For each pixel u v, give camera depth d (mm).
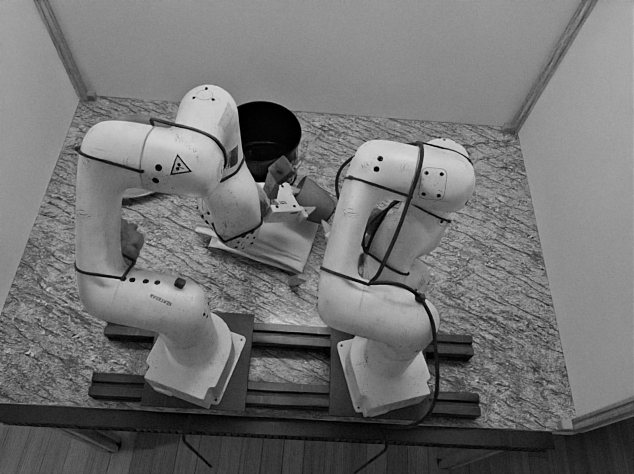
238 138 710
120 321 685
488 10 1025
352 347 870
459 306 1054
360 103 1260
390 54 1128
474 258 1113
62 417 900
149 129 616
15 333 965
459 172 684
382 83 1202
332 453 1616
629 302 828
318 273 1070
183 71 1193
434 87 1206
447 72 1166
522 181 1228
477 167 1240
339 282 688
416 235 799
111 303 671
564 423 932
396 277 822
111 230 667
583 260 968
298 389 909
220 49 1134
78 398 915
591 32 993
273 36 1099
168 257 1065
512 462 1639
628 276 834
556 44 1089
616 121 894
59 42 1110
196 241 1088
